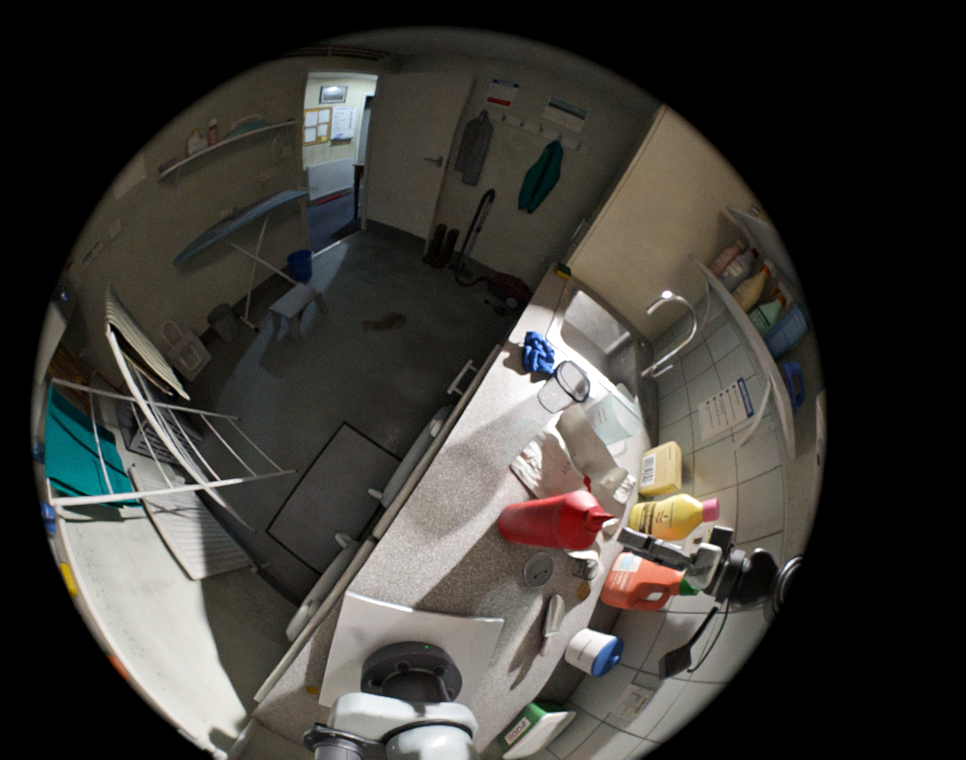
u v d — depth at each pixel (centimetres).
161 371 33.0
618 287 78.3
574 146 69.7
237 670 26.3
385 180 153.9
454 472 44.8
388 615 31.8
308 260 157.7
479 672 28.8
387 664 24.7
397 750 7.8
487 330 186.1
